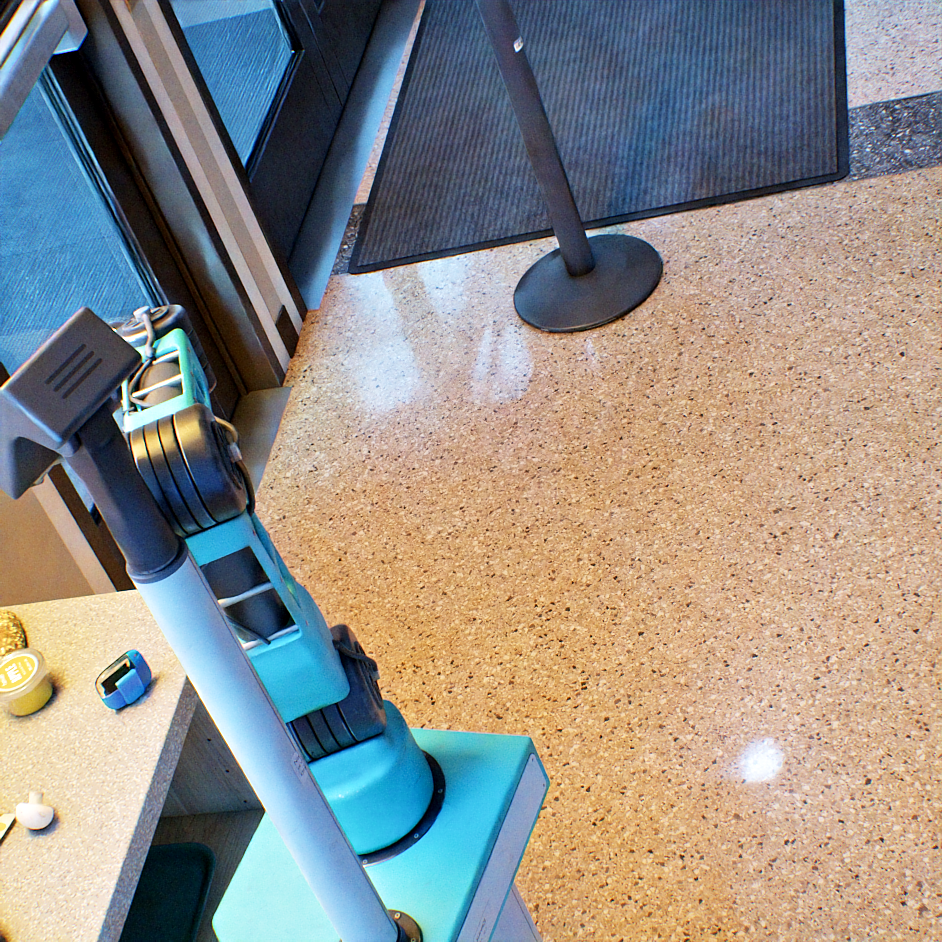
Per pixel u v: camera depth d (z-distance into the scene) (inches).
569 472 149.00
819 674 125.60
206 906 99.49
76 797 85.66
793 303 155.86
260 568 67.43
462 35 209.49
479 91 198.80
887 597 128.73
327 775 75.70
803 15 189.22
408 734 77.37
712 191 171.20
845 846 114.91
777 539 136.19
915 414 141.32
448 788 79.23
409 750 77.07
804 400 146.47
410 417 160.94
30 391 54.95
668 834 119.80
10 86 133.95
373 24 218.85
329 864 69.33
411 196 187.33
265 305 169.56
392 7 220.59
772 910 113.19
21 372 55.07
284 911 77.11
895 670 123.81
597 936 115.78
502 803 77.74
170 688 89.12
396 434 159.80
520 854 78.91
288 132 189.75
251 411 168.74
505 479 150.86
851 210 162.86
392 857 77.37
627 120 185.01
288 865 78.88
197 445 61.75
